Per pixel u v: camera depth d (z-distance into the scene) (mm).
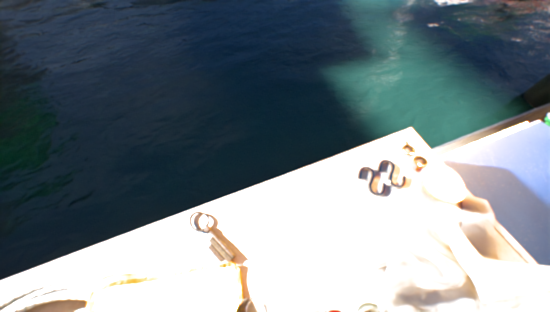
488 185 586
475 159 626
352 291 368
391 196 450
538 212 551
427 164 485
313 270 384
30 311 363
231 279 375
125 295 349
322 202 445
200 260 394
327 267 386
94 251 404
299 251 400
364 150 505
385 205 440
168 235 416
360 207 439
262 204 444
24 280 384
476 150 640
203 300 356
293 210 438
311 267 387
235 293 364
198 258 396
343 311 355
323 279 377
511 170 608
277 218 430
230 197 452
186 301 357
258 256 397
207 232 412
